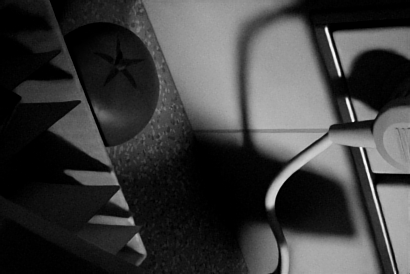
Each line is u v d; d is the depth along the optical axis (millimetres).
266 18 474
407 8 367
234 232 595
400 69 388
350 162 505
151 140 523
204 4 490
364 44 391
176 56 525
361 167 436
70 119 399
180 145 547
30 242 77
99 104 413
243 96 517
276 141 525
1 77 348
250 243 594
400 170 423
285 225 565
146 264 519
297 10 460
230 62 506
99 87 412
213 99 531
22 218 80
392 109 365
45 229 81
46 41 380
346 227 538
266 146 532
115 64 420
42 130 354
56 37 375
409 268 460
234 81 513
